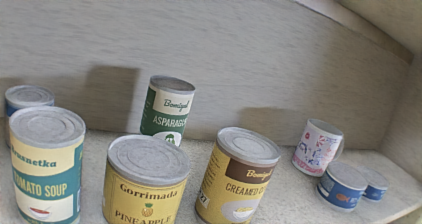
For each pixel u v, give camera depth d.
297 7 0.528
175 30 0.464
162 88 0.381
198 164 0.468
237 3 0.483
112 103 0.474
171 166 0.285
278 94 0.595
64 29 0.395
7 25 0.352
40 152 0.201
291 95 0.610
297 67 0.586
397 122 0.797
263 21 0.515
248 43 0.522
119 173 0.251
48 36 0.389
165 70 0.486
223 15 0.483
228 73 0.533
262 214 0.379
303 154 0.538
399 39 0.610
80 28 0.405
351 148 0.774
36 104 0.323
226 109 0.563
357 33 0.602
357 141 0.785
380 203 0.484
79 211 0.269
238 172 0.295
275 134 0.638
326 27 0.574
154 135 0.403
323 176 0.465
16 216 0.234
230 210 0.310
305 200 0.441
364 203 0.472
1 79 0.379
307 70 0.600
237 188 0.301
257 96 0.577
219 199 0.311
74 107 0.451
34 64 0.396
